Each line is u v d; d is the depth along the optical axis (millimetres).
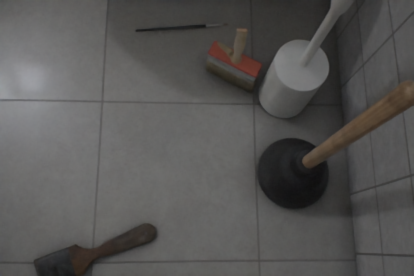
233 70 747
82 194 734
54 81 781
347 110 779
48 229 716
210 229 733
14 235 709
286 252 733
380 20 647
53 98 773
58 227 718
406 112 568
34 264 686
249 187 756
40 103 769
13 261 699
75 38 805
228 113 789
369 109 418
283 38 835
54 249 708
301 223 747
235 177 759
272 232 739
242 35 645
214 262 720
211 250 725
